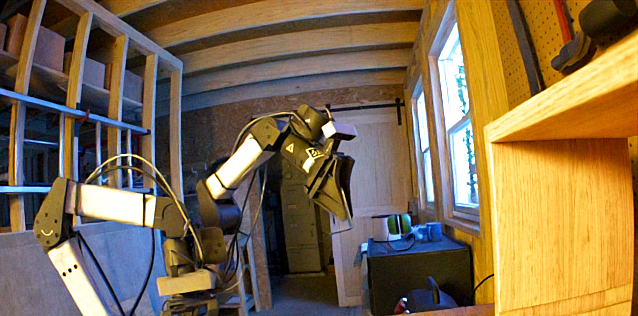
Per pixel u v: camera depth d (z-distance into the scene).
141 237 1.880
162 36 2.219
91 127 3.998
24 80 0.946
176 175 2.570
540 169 0.356
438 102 2.358
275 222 6.565
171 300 0.535
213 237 0.633
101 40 2.100
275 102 4.095
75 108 1.351
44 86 1.307
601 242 0.358
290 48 2.846
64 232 0.458
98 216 0.508
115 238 1.615
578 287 0.358
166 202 0.574
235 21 2.231
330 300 4.401
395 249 1.745
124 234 1.709
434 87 2.356
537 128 0.271
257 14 2.234
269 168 6.556
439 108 2.358
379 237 2.115
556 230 0.356
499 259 0.355
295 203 5.913
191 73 3.339
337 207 0.736
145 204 0.553
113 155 1.757
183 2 1.992
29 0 1.196
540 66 0.771
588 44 0.519
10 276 0.801
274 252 5.985
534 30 0.763
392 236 2.110
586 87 0.171
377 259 1.623
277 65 3.450
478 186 1.516
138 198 0.549
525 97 0.887
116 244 1.614
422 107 3.509
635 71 0.127
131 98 2.025
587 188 0.357
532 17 0.758
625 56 0.132
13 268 0.828
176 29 2.221
